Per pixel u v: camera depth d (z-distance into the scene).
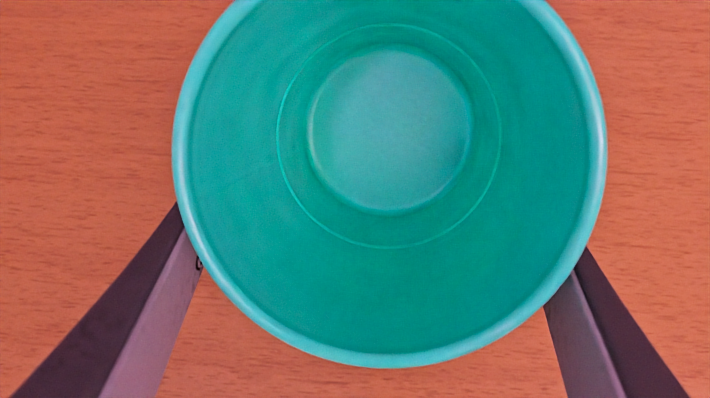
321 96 0.177
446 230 0.147
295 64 0.133
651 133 0.273
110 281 0.248
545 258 0.091
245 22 0.084
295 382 0.231
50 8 0.308
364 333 0.099
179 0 0.309
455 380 0.230
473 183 0.158
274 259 0.111
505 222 0.117
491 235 0.120
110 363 0.070
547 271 0.087
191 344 0.237
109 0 0.310
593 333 0.079
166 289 0.084
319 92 0.177
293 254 0.121
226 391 0.230
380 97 0.175
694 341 0.235
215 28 0.081
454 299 0.106
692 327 0.237
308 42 0.125
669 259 0.248
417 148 0.178
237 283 0.092
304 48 0.128
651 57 0.290
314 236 0.139
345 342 0.095
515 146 0.125
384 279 0.126
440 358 0.090
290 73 0.135
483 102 0.152
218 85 0.092
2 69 0.293
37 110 0.283
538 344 0.235
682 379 0.229
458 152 0.177
